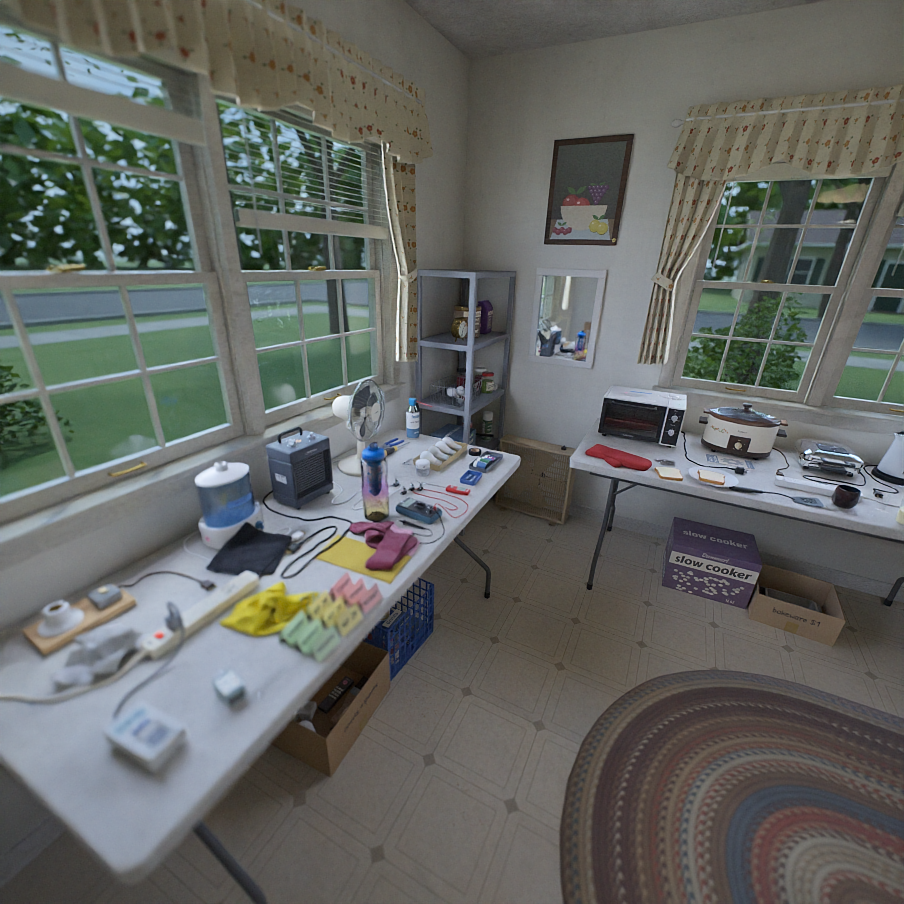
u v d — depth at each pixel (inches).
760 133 75.16
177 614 42.05
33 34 39.04
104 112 41.79
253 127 56.12
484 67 94.70
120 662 39.93
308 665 40.26
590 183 92.69
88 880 48.49
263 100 50.31
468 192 105.08
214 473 53.43
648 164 87.77
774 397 93.32
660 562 103.78
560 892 48.81
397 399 98.13
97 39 35.67
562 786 58.70
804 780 60.11
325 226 68.84
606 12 75.65
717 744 64.27
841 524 67.85
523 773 60.04
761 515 100.64
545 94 91.45
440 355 111.60
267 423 69.61
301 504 64.42
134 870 26.77
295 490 62.82
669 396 94.70
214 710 36.03
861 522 66.60
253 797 56.37
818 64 73.03
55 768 31.66
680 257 87.27
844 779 60.39
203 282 55.86
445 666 75.41
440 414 118.53
